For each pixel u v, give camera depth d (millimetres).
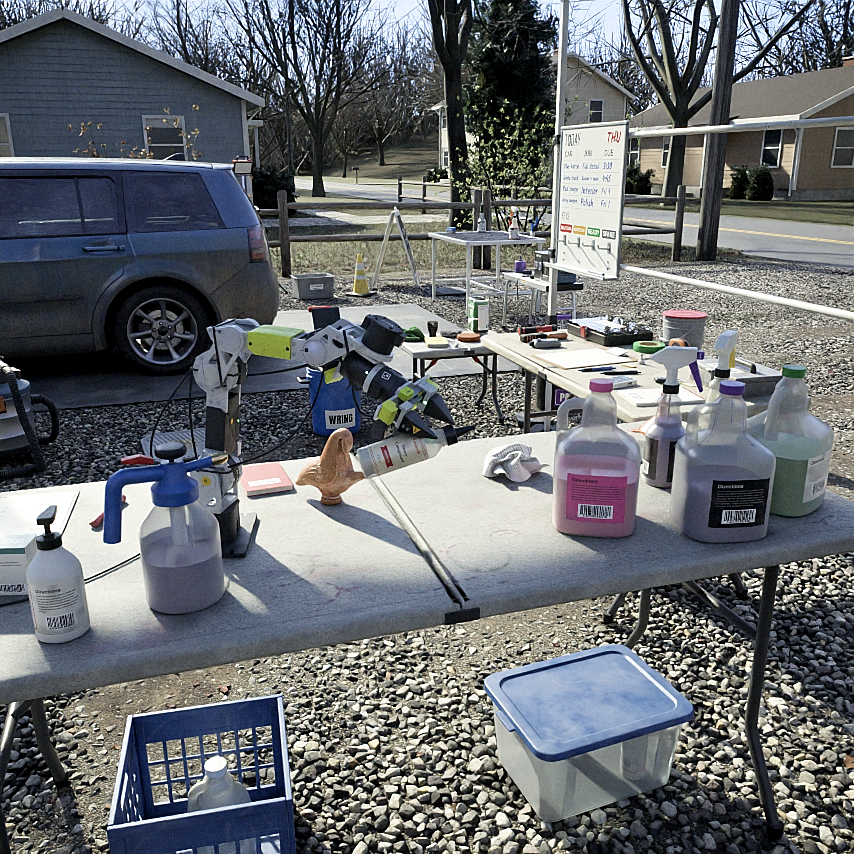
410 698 2273
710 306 8441
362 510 1651
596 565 1420
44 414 4874
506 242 7708
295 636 1229
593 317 7873
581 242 3791
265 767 1866
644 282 10187
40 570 1163
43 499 1703
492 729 2142
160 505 1240
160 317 5668
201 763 1825
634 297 9009
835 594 2804
